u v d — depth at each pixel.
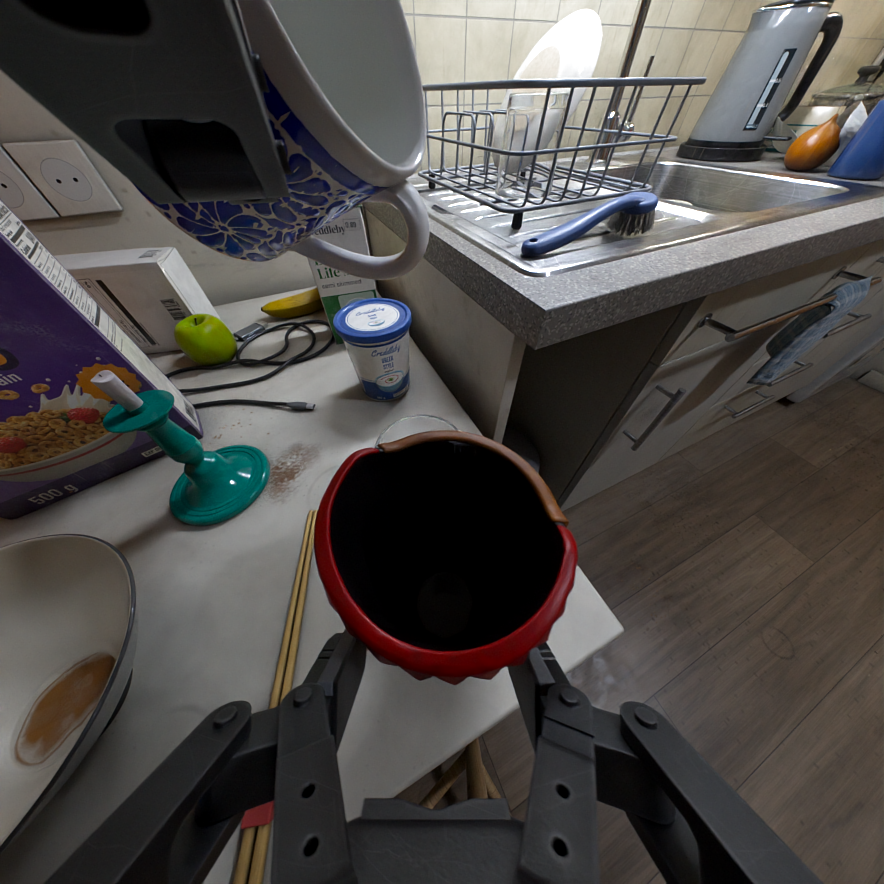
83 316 0.250
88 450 0.307
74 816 0.177
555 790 0.057
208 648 0.230
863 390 1.477
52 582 0.212
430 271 0.413
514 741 0.700
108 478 0.335
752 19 0.573
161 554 0.279
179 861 0.064
